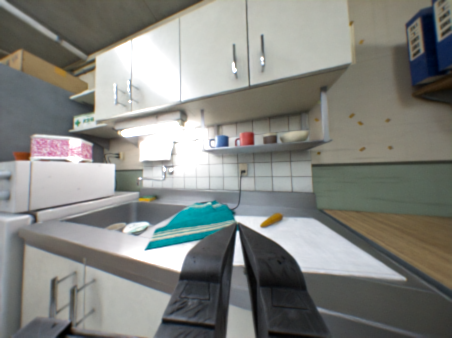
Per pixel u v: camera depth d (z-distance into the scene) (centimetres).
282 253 5.7
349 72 56.6
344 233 35.2
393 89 51.8
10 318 41.9
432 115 48.1
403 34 51.5
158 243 31.8
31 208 47.4
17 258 43.5
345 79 56.9
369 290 18.9
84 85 99.3
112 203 72.7
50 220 49.7
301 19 36.6
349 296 18.0
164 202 74.4
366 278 20.9
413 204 48.8
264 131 66.3
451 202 45.8
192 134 79.9
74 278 34.7
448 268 22.5
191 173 79.1
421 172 48.4
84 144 67.6
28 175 47.1
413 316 15.5
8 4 77.7
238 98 47.6
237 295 19.7
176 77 49.8
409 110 50.1
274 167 64.2
